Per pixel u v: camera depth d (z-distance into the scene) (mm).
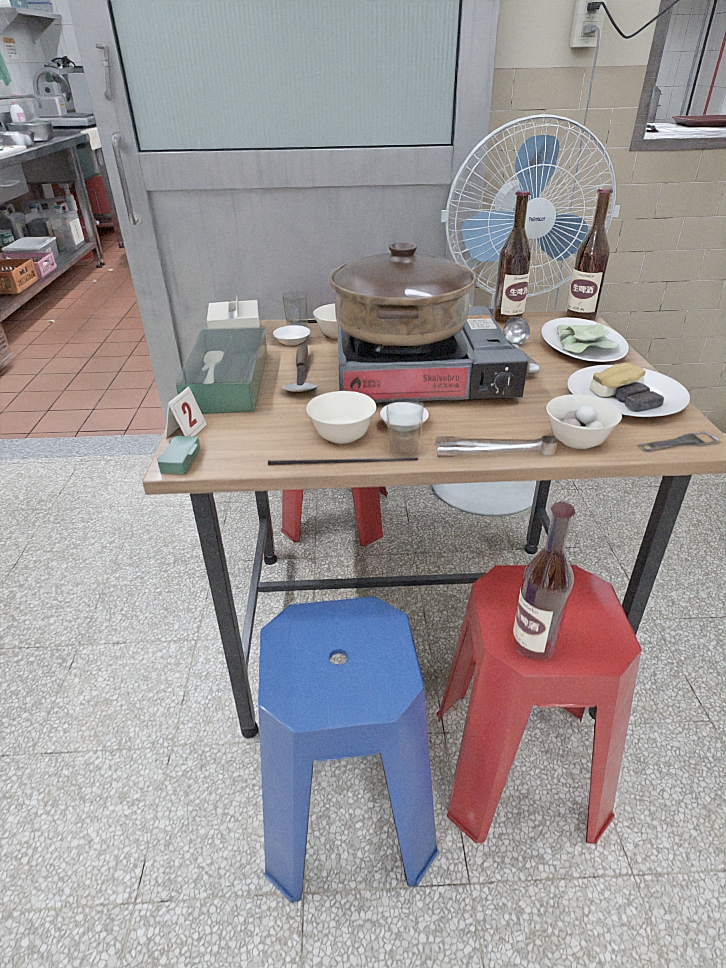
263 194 1869
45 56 5197
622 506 2084
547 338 1333
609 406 1004
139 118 1742
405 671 976
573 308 1458
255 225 1915
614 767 1124
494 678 1016
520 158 1506
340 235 1945
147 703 1470
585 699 993
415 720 957
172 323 2067
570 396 1030
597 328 1318
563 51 1728
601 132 1846
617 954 1049
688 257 2070
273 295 2044
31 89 4954
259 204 1882
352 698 936
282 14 1624
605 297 2135
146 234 1902
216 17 1622
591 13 1647
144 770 1331
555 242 1650
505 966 1037
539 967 1035
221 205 1879
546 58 1736
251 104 1735
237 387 1085
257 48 1663
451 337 1185
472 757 1125
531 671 973
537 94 1783
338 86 1720
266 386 1201
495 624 1055
